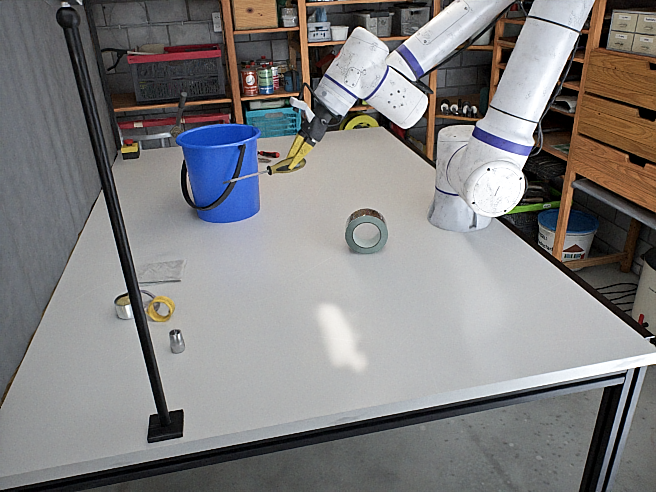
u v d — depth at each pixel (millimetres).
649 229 2934
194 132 1807
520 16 3232
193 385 1063
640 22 2192
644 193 2242
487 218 1637
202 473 1963
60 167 1636
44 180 1463
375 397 1012
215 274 1457
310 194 1955
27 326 1224
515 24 3252
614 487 1839
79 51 670
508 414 2157
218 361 1127
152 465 969
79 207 1767
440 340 1158
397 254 1516
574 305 1255
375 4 3755
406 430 2105
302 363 1109
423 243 1569
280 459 2005
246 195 1747
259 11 3137
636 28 2216
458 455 1987
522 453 1983
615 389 1159
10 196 1221
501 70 3875
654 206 2199
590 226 3049
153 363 891
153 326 1251
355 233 1648
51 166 1540
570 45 1279
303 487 1892
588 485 1316
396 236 1618
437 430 2099
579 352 1103
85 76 683
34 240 1335
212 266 1499
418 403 1015
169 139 3842
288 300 1326
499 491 1844
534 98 1317
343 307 1288
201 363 1123
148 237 1686
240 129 1837
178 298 1356
